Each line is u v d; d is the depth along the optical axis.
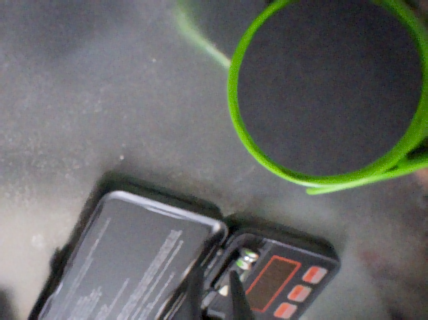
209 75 0.339
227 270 0.412
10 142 0.350
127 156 0.364
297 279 0.429
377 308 0.471
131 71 0.333
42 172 0.364
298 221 0.410
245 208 0.398
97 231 0.394
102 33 0.319
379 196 0.405
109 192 0.367
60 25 0.314
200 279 0.233
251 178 0.384
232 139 0.366
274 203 0.398
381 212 0.414
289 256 0.415
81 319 0.440
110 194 0.377
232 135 0.364
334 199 0.402
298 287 0.433
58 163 0.362
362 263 0.440
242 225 0.400
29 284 0.416
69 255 0.394
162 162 0.370
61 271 0.399
